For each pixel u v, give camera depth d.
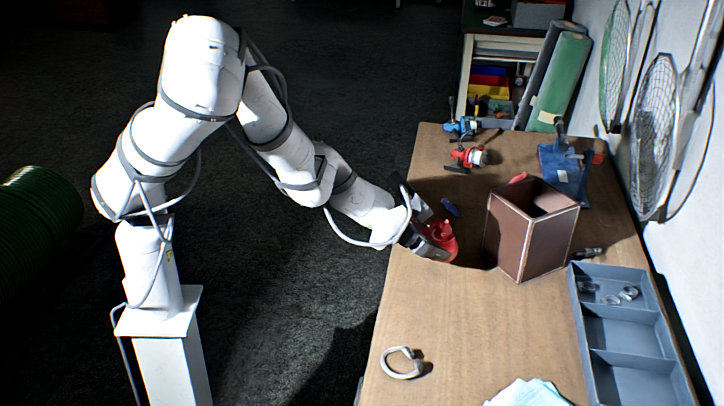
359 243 1.002
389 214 1.015
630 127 1.547
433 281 1.193
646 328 1.087
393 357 1.025
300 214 2.888
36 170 2.432
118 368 2.076
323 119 3.794
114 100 4.004
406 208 1.007
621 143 1.610
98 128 3.647
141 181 0.833
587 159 1.367
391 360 1.019
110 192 0.926
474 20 2.593
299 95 4.115
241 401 1.965
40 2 5.142
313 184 0.890
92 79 4.313
